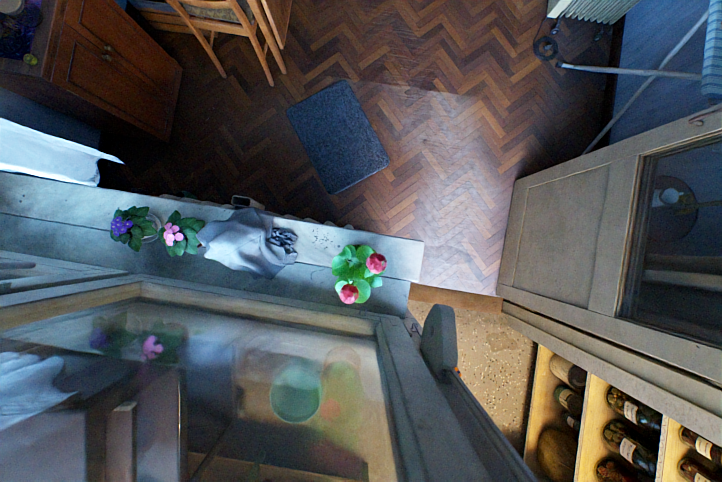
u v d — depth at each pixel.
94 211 0.923
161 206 0.924
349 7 1.873
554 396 1.660
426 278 1.805
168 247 0.838
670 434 0.988
